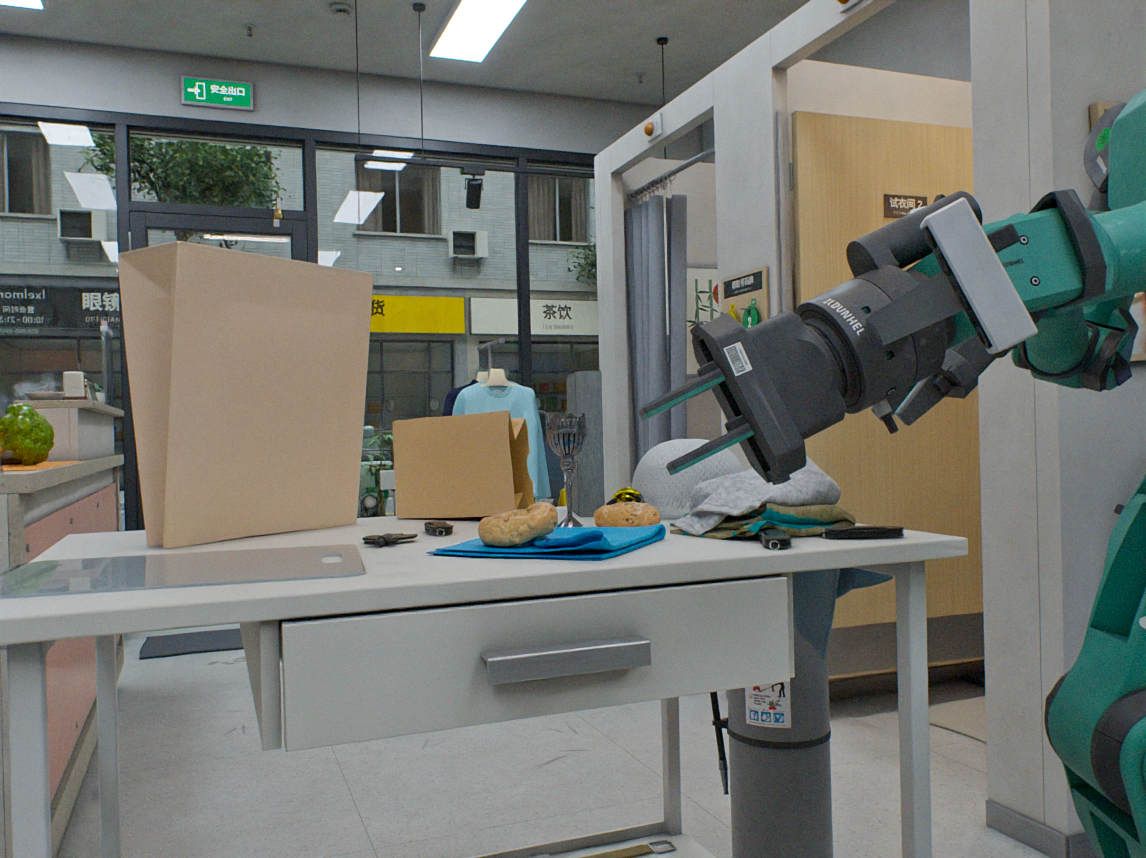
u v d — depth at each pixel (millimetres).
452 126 5514
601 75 5454
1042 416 2042
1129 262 676
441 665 845
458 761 2727
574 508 1501
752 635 961
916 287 595
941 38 4123
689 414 4418
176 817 2374
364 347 1388
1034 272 637
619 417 4158
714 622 945
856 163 3033
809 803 1830
